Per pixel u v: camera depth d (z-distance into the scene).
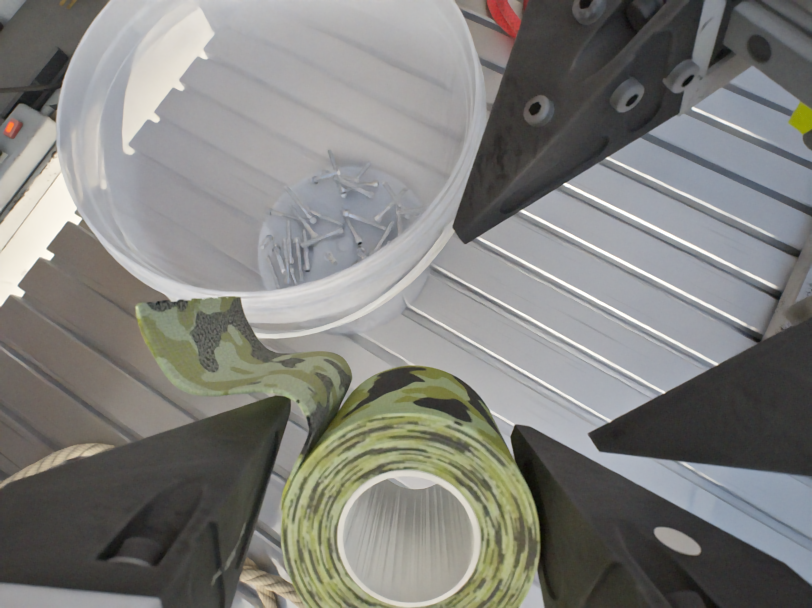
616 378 0.351
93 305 0.390
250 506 0.085
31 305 0.400
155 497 0.064
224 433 0.086
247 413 0.097
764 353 0.067
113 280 0.394
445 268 0.378
